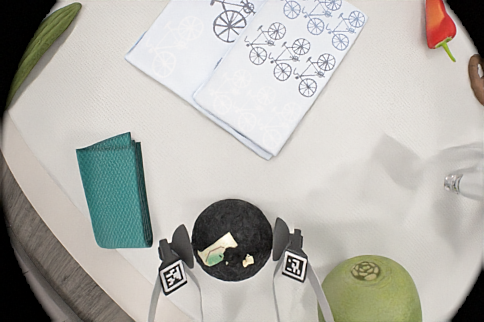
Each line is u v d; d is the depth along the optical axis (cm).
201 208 23.9
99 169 22.5
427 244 23.5
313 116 23.3
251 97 21.9
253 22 21.5
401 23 22.7
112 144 22.7
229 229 19.4
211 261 19.3
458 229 23.4
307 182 23.5
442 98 22.9
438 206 23.3
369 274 15.7
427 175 23.3
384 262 16.6
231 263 19.0
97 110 23.7
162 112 23.6
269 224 22.3
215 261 19.2
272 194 23.7
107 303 99.6
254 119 21.8
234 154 23.6
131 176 22.3
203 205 23.9
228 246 18.9
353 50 22.9
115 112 23.7
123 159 22.3
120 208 22.6
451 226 23.4
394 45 22.8
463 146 23.0
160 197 23.9
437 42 20.5
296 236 18.8
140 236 22.3
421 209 23.4
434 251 23.5
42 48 21.7
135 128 23.7
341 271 17.4
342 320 14.6
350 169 23.4
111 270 24.4
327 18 21.4
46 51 23.6
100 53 23.5
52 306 86.7
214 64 22.6
